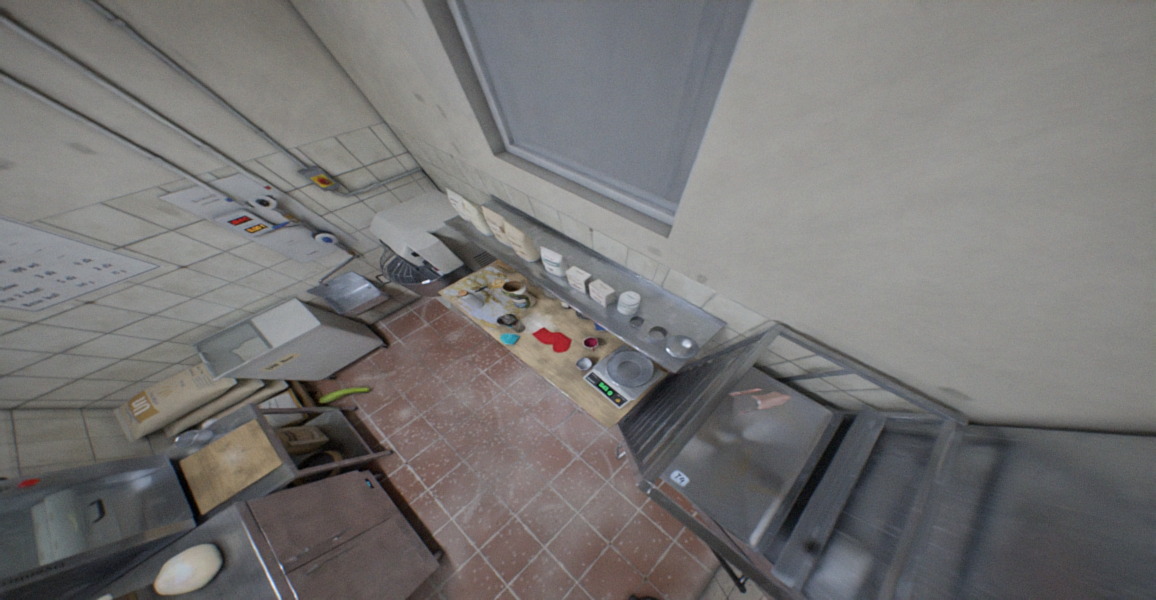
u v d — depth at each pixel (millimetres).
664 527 1709
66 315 1265
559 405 2115
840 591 559
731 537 903
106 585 1076
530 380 2223
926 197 376
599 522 1721
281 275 1730
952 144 323
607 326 1014
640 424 1286
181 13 941
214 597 962
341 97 1337
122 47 918
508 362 2307
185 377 1659
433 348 2375
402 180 1790
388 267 1956
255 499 1173
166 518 1153
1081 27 229
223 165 1248
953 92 294
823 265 560
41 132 932
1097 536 388
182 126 1104
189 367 1767
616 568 1603
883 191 400
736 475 815
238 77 1107
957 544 488
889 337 604
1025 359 467
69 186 1038
